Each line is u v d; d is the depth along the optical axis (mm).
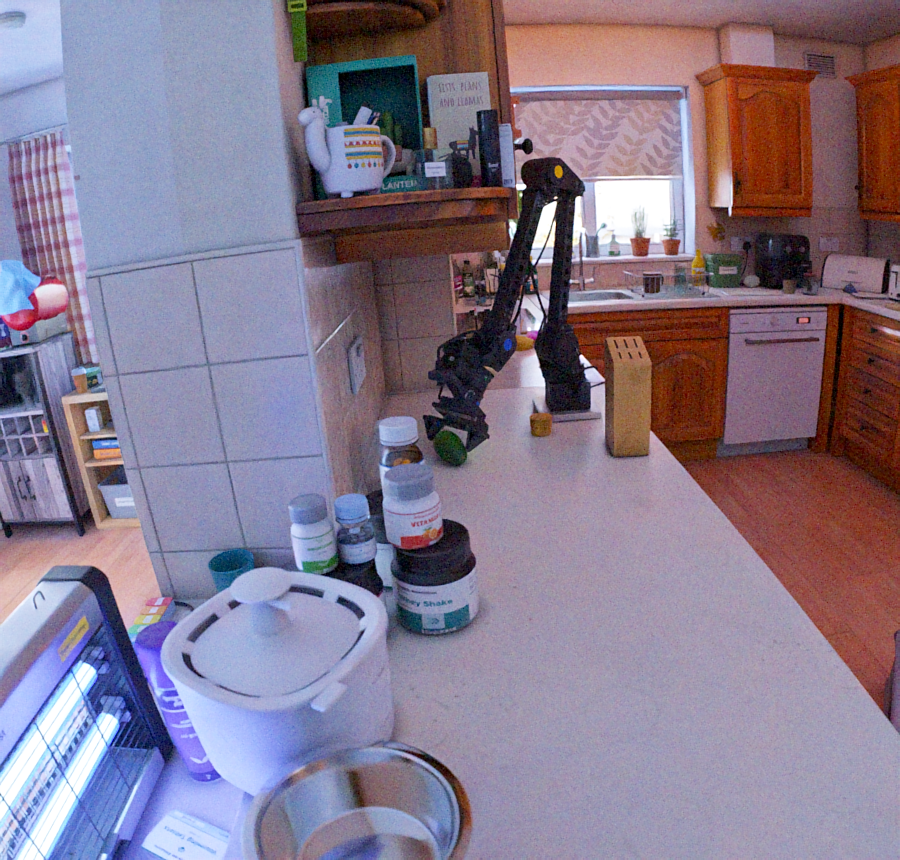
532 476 1180
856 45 3064
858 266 3170
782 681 603
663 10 2812
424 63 977
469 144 985
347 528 733
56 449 2880
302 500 696
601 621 750
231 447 931
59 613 535
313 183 972
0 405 3030
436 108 978
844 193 3384
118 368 889
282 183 812
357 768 476
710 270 3409
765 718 558
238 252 834
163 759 671
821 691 577
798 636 667
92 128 777
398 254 1084
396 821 466
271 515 968
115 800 555
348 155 813
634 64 3176
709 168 3339
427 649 730
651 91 3277
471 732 597
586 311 3040
